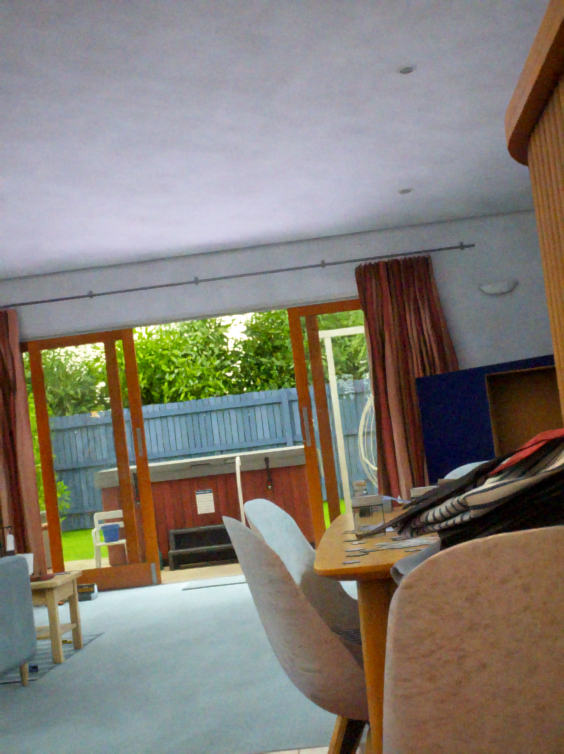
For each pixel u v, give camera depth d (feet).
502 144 26.733
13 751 13.904
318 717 13.764
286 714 14.122
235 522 7.114
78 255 30.768
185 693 16.158
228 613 23.944
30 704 16.715
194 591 28.782
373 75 22.915
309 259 31.379
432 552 5.337
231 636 20.813
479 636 4.126
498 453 6.408
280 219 29.789
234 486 36.718
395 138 25.823
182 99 23.050
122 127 23.943
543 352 30.799
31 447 31.230
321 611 10.053
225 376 73.409
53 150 24.633
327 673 6.768
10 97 22.257
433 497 5.264
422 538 7.140
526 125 2.763
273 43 21.342
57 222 28.448
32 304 31.887
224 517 7.559
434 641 4.164
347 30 21.172
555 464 4.863
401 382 30.635
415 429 30.536
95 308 31.752
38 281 31.905
